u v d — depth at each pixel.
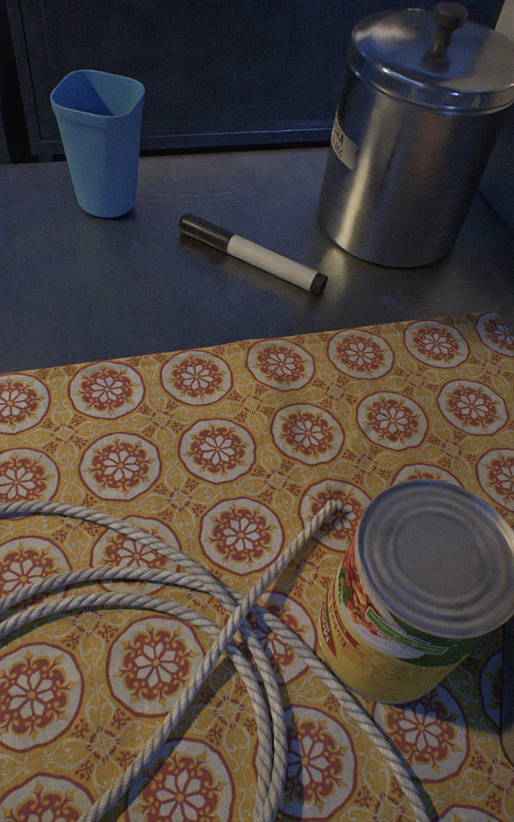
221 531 0.405
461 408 0.487
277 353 0.500
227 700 0.346
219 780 0.323
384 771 0.333
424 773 0.334
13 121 2.190
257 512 0.416
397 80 0.461
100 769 0.321
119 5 1.633
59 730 0.329
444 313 0.551
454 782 0.334
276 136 2.022
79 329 0.496
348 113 0.512
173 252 0.561
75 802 0.312
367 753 0.338
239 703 0.346
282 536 0.407
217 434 0.449
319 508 0.420
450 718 0.353
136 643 0.359
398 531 0.305
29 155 2.084
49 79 1.724
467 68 0.470
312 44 1.865
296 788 0.325
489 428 0.478
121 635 0.360
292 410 0.467
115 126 0.501
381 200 0.530
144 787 0.318
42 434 0.434
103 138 0.509
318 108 2.025
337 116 0.536
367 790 0.328
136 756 0.326
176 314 0.517
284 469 0.435
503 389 0.503
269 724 0.337
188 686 0.341
